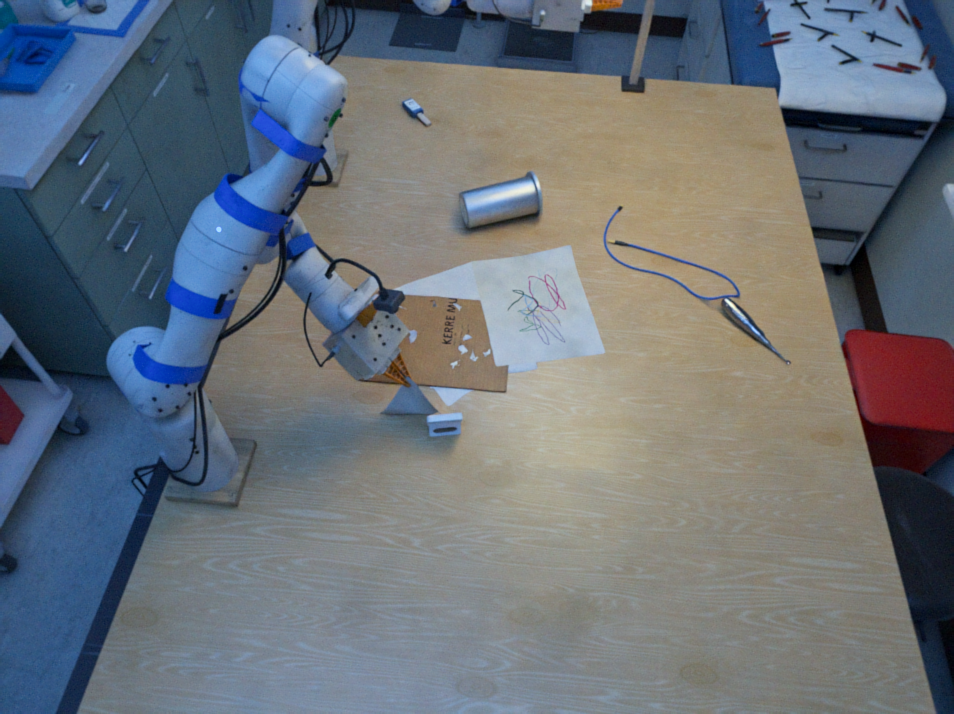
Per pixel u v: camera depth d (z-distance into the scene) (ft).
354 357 3.764
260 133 2.943
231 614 3.553
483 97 6.150
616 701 3.365
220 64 8.369
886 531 3.904
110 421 7.516
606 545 3.814
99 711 3.284
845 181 7.843
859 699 3.399
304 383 4.371
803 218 5.358
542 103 6.121
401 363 4.027
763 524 3.908
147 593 3.603
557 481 4.028
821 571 3.762
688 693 3.394
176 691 3.342
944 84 6.807
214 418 3.584
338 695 3.349
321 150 2.830
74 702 3.313
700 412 4.323
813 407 4.366
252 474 4.004
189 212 8.032
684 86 6.323
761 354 4.595
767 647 3.528
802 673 3.461
